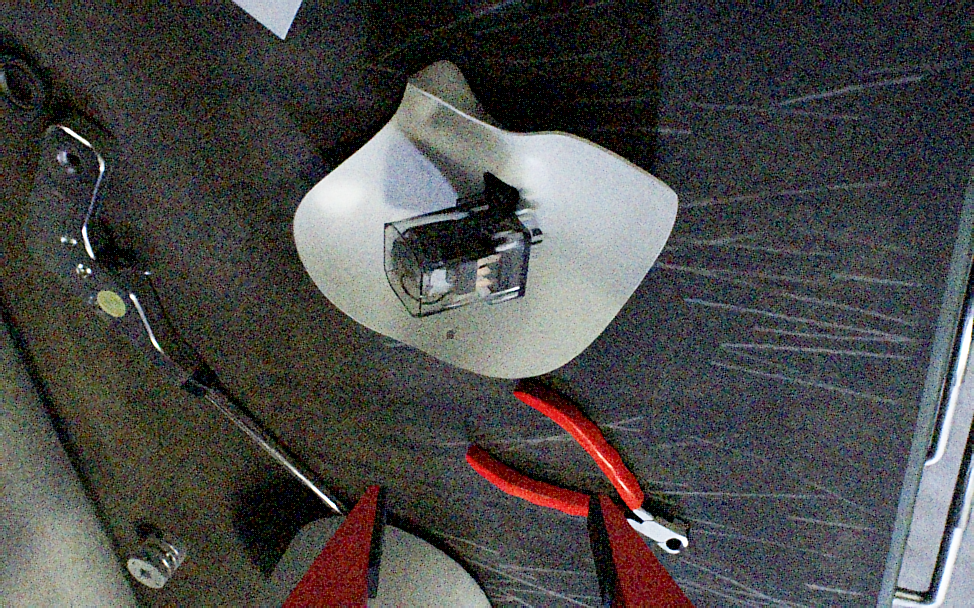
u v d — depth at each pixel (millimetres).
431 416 549
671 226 385
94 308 571
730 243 416
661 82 385
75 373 654
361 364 545
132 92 490
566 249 440
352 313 464
